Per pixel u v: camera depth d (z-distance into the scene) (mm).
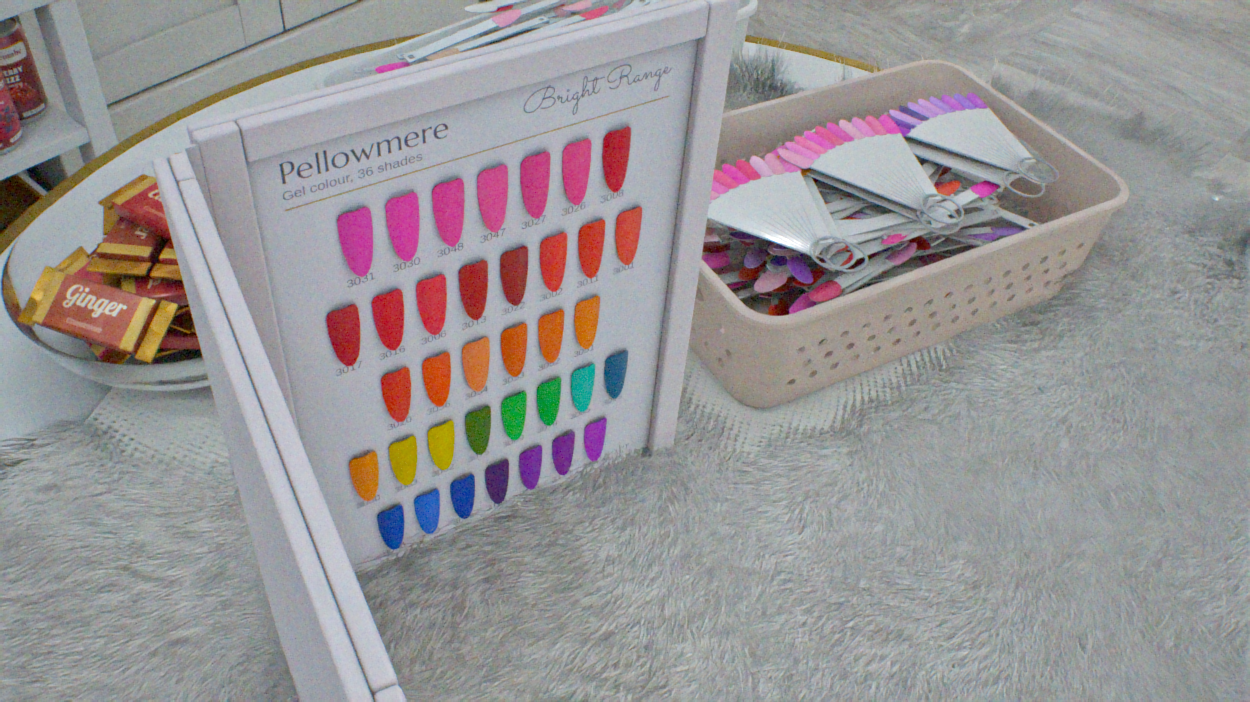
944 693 544
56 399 703
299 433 494
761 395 693
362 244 442
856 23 2158
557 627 552
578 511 623
